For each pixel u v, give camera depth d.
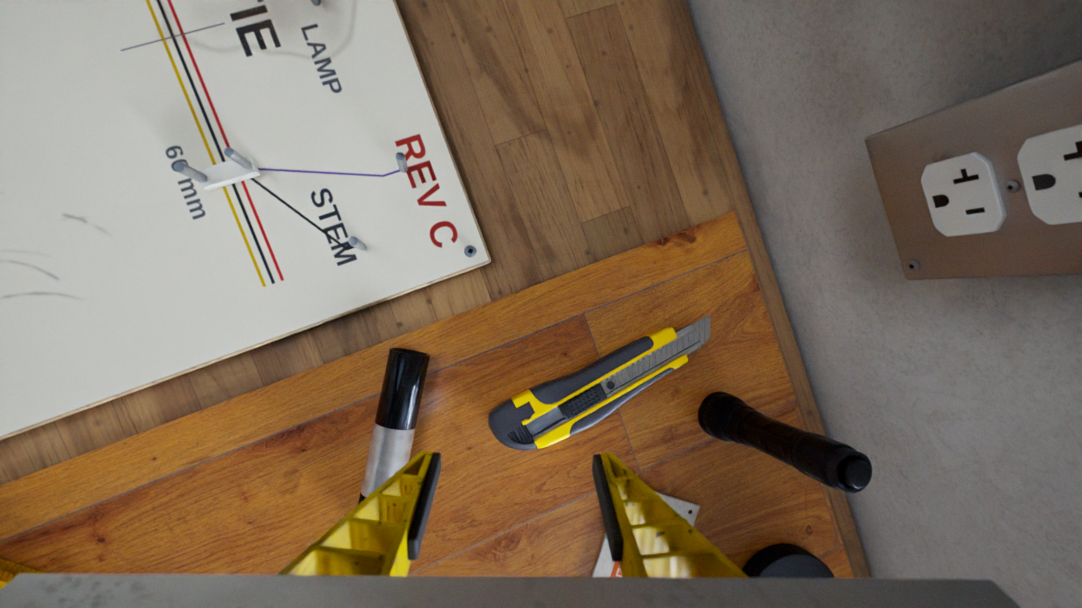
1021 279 0.252
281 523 0.362
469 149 0.380
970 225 0.217
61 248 0.322
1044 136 0.182
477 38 0.379
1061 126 0.178
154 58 0.329
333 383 0.366
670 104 0.406
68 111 0.321
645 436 0.407
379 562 0.094
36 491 0.335
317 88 0.346
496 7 0.381
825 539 0.437
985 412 0.296
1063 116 0.177
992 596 0.060
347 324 0.368
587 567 0.401
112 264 0.327
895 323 0.333
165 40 0.329
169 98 0.331
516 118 0.386
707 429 0.404
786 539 0.431
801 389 0.432
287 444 0.361
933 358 0.316
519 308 0.387
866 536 0.443
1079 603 0.284
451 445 0.381
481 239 0.367
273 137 0.342
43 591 0.058
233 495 0.356
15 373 0.319
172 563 0.350
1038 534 0.292
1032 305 0.252
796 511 0.432
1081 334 0.236
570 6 0.391
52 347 0.323
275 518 0.361
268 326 0.344
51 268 0.322
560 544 0.397
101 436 0.343
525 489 0.391
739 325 0.419
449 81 0.377
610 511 0.112
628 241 0.403
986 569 0.335
